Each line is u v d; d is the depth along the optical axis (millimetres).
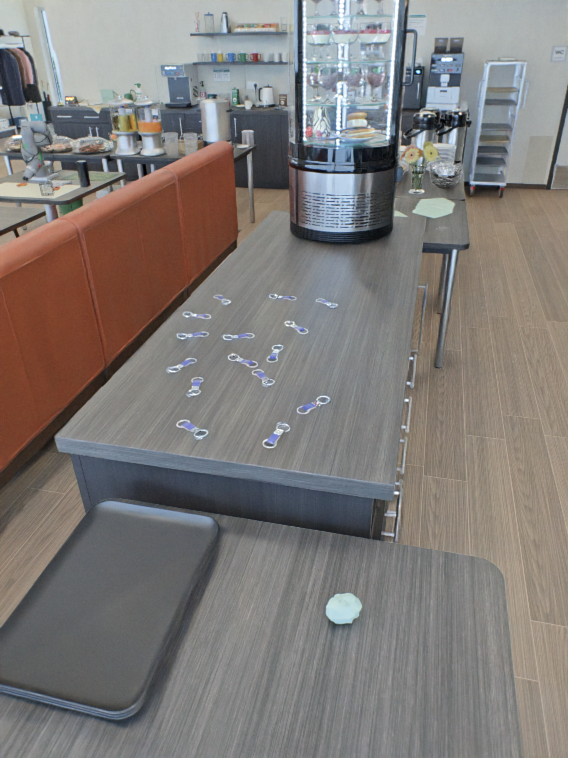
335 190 2371
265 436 1320
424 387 3147
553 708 1652
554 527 2251
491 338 3633
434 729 886
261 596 1100
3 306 2083
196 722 901
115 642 1000
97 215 2625
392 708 915
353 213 2416
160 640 1002
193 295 2038
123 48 7277
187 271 3693
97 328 2710
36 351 2289
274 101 7181
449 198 3675
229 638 1025
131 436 1327
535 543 2182
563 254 4960
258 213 6232
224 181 4168
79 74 7567
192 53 7120
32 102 11858
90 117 7288
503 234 5467
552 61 6309
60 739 882
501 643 1009
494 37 6327
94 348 2705
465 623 1044
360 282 2120
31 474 2569
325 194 2391
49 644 999
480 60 6464
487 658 985
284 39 6809
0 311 2071
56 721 905
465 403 3006
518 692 1693
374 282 2118
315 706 919
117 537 1209
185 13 6913
